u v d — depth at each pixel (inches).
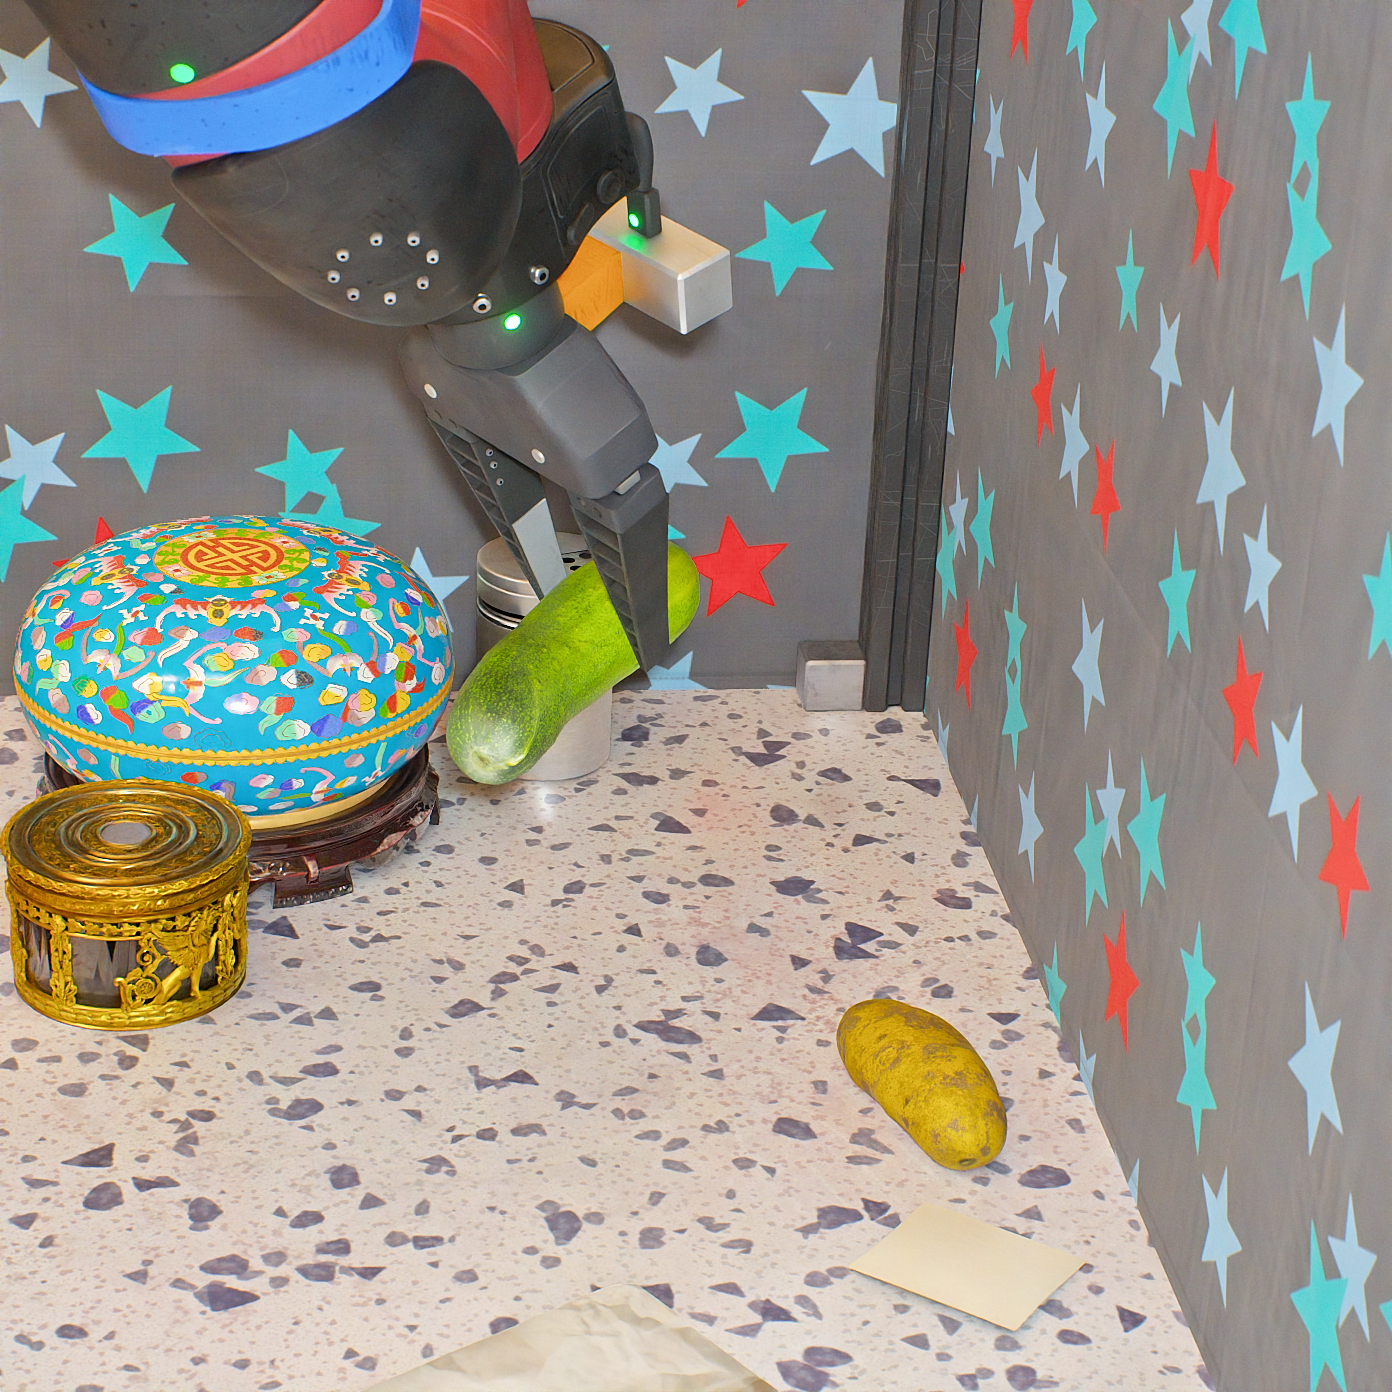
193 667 50.32
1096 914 47.24
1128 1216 44.86
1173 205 42.74
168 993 48.13
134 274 55.95
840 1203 44.84
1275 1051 38.59
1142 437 44.42
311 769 50.95
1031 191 51.00
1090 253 47.24
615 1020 49.20
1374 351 34.81
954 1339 42.02
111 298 56.08
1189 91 41.92
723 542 59.46
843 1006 49.91
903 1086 45.85
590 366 42.84
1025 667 51.73
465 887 52.97
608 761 57.63
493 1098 46.98
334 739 50.90
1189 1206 42.41
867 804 56.49
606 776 57.06
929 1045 46.22
